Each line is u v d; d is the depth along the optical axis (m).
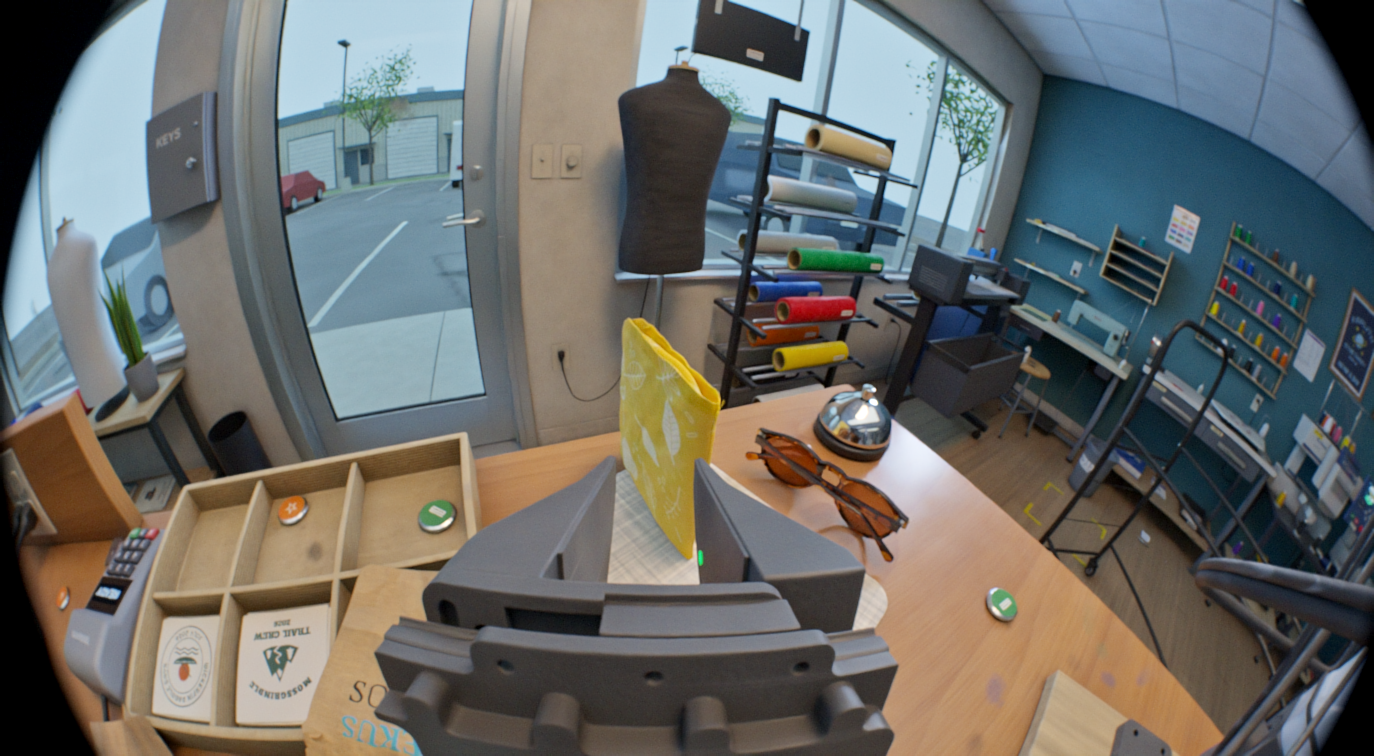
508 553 0.065
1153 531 1.597
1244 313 1.112
